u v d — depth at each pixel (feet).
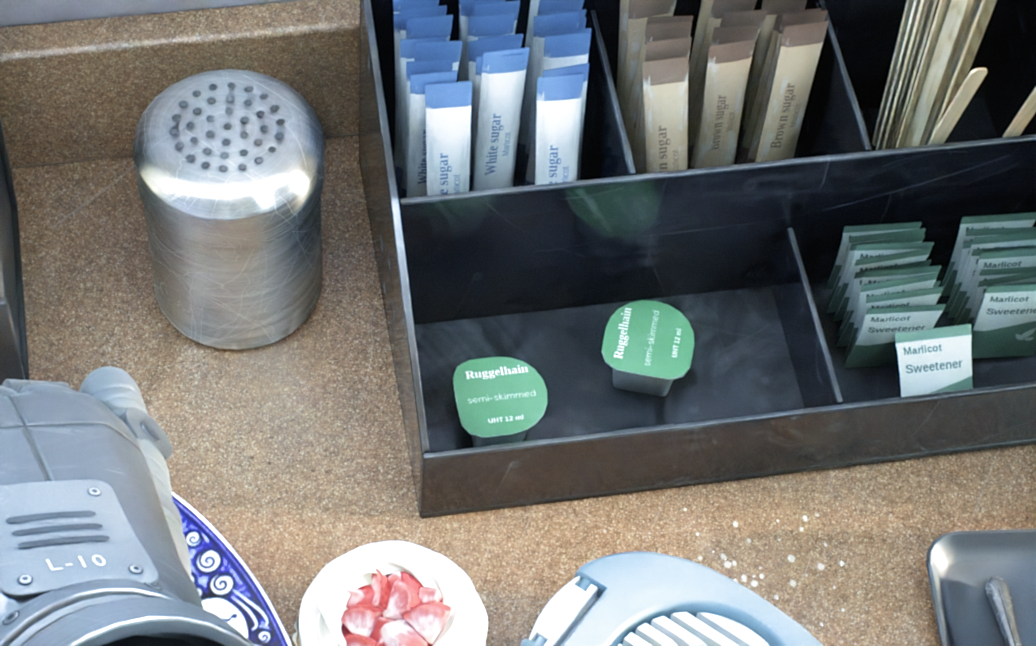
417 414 2.724
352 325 2.987
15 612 1.543
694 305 3.022
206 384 2.924
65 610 1.528
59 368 2.923
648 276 2.975
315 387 2.932
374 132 2.863
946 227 3.001
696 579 2.683
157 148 2.726
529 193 2.781
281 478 2.856
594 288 2.977
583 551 2.826
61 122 3.024
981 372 2.993
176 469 2.853
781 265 2.977
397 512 2.840
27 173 3.088
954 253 2.987
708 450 2.815
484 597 2.783
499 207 2.794
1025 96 3.091
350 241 3.060
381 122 2.781
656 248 2.925
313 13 2.972
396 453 2.886
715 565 2.827
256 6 2.973
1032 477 2.925
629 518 2.856
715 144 2.971
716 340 2.994
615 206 2.834
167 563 1.681
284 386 2.930
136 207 3.068
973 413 2.854
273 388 2.927
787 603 2.805
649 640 2.654
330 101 3.083
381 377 2.946
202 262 2.792
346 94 3.077
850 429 2.833
